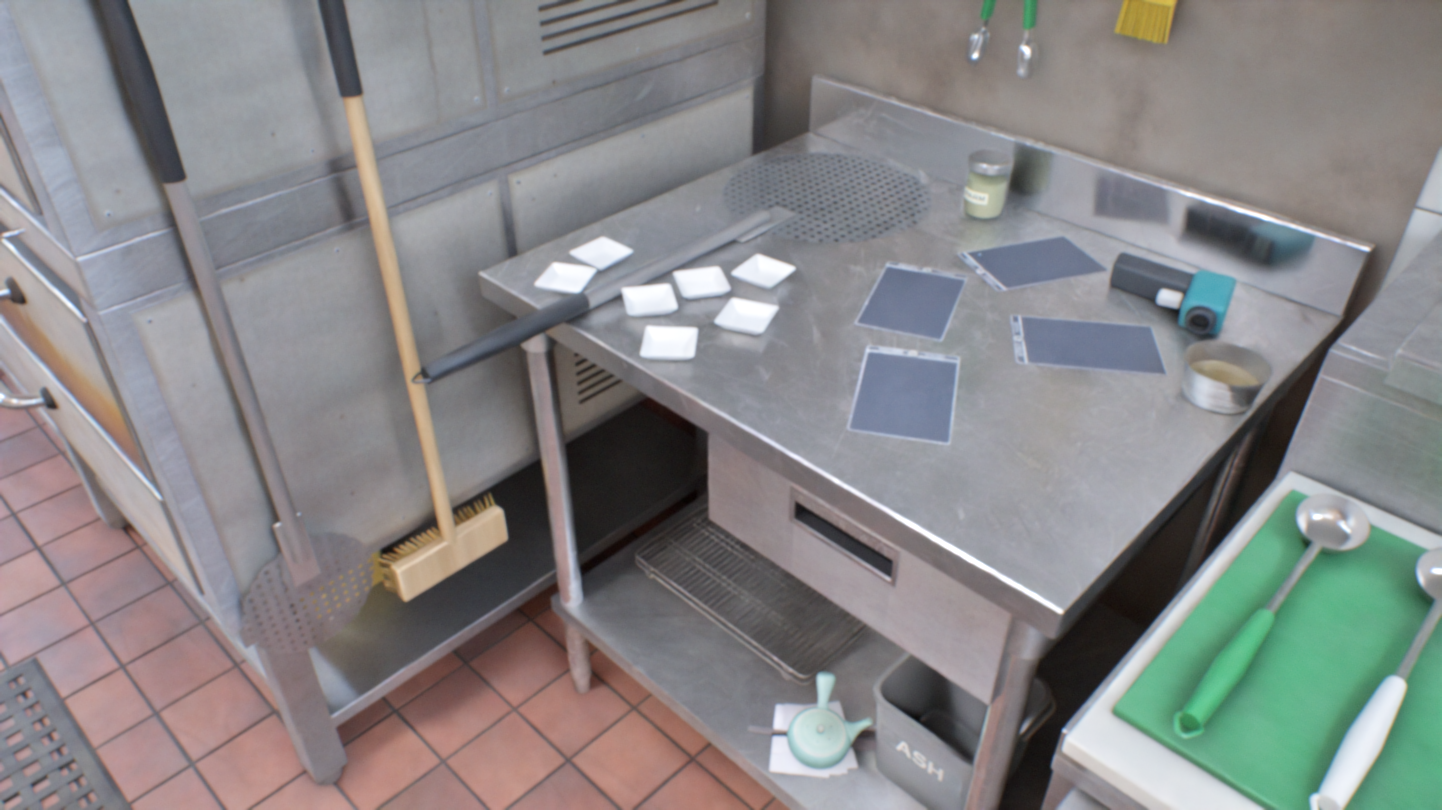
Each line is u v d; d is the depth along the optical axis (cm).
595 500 220.5
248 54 118.3
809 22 180.7
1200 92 139.7
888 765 153.9
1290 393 148.9
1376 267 133.7
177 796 182.6
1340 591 95.4
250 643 153.9
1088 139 153.8
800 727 157.5
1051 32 150.7
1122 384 124.1
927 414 119.4
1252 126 136.9
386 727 194.0
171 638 211.5
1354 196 131.9
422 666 187.7
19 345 173.2
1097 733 84.4
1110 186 150.7
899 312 137.3
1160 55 141.3
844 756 156.3
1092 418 118.8
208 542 141.5
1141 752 83.0
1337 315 136.5
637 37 158.3
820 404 121.0
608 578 189.9
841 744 156.5
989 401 121.4
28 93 104.8
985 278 144.4
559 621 214.7
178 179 113.8
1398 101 124.1
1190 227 145.0
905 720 143.3
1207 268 145.8
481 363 163.2
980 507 106.8
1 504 243.9
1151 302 139.2
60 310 131.7
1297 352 129.5
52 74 105.4
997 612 104.2
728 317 135.3
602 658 207.0
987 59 159.8
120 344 121.8
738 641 178.0
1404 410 100.4
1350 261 132.2
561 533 174.0
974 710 160.4
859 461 112.7
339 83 122.6
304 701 170.6
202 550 141.4
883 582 115.1
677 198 165.0
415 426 158.9
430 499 167.5
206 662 206.3
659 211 161.3
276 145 125.1
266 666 165.3
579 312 135.3
